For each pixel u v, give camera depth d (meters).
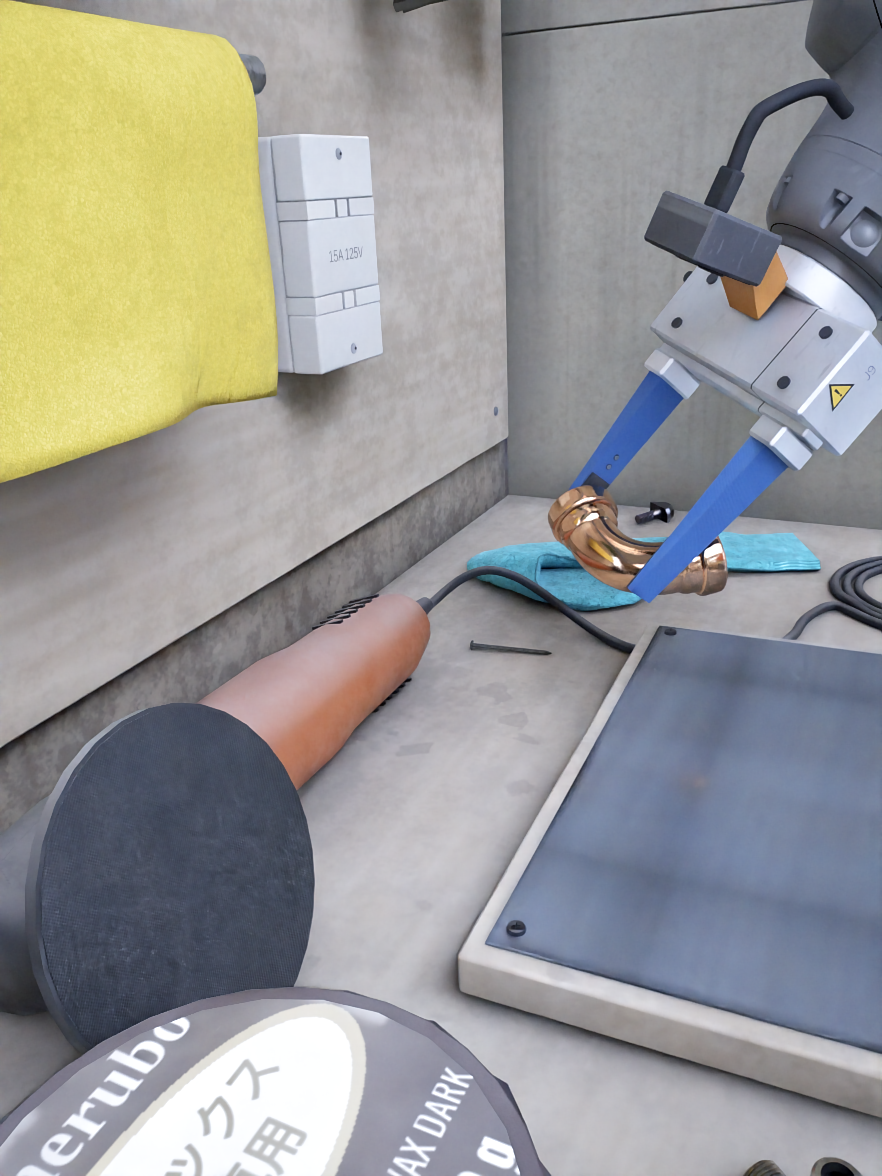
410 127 0.656
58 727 0.464
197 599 0.521
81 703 0.475
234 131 0.390
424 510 0.783
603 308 0.831
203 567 0.522
